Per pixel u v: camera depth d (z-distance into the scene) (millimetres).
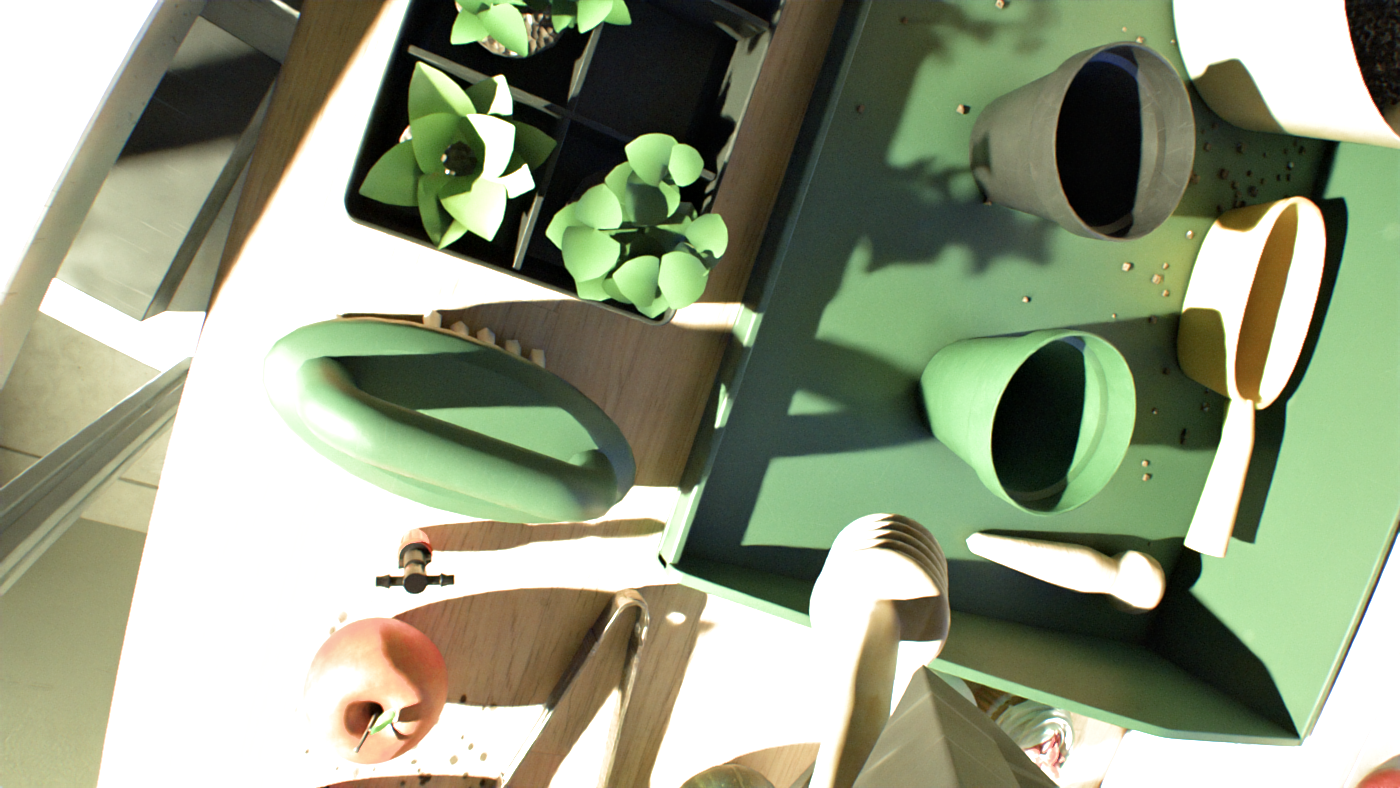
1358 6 422
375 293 344
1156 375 505
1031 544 479
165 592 338
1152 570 493
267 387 300
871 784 60
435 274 351
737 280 400
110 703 768
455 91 278
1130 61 370
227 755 361
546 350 375
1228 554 519
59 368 1053
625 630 419
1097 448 412
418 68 267
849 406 431
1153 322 491
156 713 346
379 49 325
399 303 349
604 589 410
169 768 353
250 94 861
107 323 940
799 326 411
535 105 313
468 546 381
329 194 330
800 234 401
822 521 441
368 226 297
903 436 447
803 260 404
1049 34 426
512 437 331
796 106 391
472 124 285
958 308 442
